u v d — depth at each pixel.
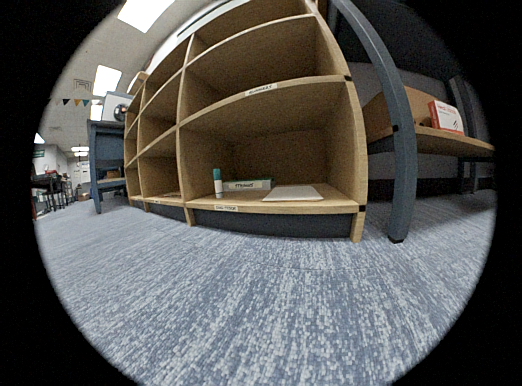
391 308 0.055
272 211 0.252
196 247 0.244
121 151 0.656
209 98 0.428
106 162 0.579
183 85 0.290
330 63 0.187
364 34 0.090
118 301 0.058
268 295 0.126
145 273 0.133
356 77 0.360
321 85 0.183
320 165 0.504
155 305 0.083
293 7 0.164
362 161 0.178
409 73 0.216
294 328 0.076
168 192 0.678
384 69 0.104
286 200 0.267
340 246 0.205
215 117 0.305
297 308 0.101
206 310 0.098
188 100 0.327
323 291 0.118
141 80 0.668
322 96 0.224
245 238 0.287
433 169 0.280
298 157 0.531
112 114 0.531
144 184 0.516
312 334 0.065
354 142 0.191
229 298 0.121
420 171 0.322
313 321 0.080
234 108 0.273
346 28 0.162
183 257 0.202
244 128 0.435
